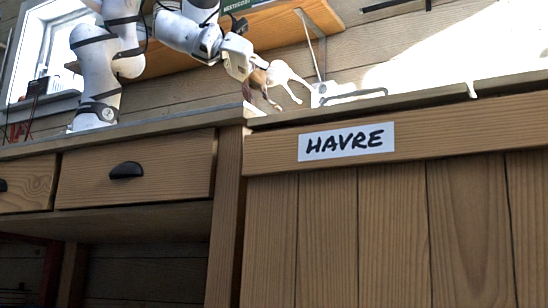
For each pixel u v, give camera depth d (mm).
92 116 1428
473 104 720
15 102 2359
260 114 1012
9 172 1338
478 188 701
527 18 1289
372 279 741
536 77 683
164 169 1047
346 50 1545
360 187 791
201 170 994
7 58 2609
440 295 688
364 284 745
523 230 658
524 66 1260
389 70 1450
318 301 775
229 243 927
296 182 854
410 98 768
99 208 1260
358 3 1571
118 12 1522
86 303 1820
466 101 743
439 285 692
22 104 2311
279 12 1479
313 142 839
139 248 1761
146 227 1322
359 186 792
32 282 2008
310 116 853
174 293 1627
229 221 941
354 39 1542
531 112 677
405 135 760
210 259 939
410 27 1454
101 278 1815
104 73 1468
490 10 1346
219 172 986
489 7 1349
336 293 764
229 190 961
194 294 1586
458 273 684
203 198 986
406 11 1476
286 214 846
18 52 2545
